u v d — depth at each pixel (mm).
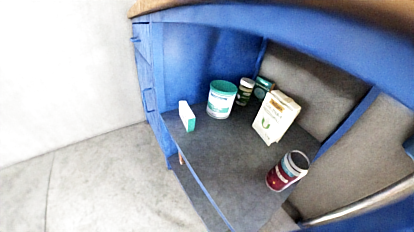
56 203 467
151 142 948
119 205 578
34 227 326
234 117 512
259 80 590
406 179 145
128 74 787
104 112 844
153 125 721
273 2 58
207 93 571
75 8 374
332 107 386
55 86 527
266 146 413
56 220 404
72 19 398
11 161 489
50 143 672
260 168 347
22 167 524
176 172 636
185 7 135
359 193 316
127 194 635
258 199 277
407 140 152
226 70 540
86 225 447
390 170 215
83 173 657
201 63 452
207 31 376
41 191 477
